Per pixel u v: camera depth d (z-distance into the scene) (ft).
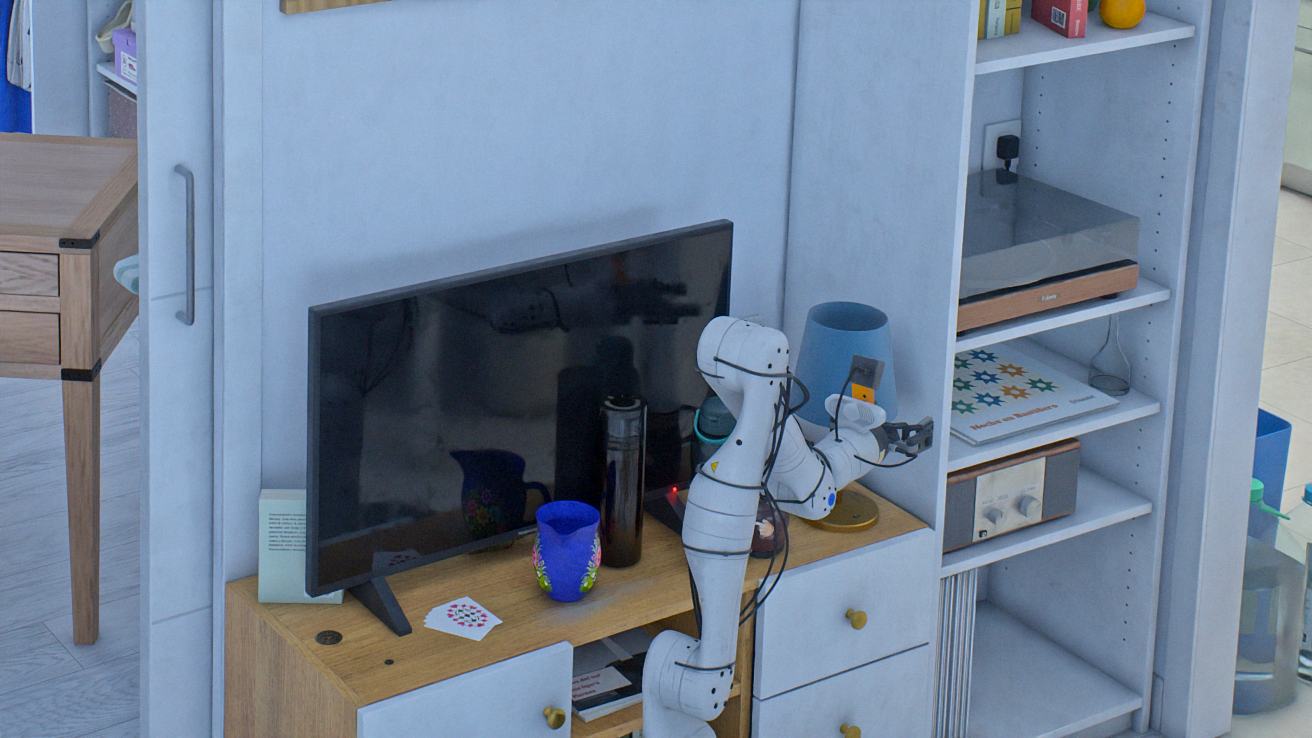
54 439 17.084
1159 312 13.346
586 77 12.334
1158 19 12.976
